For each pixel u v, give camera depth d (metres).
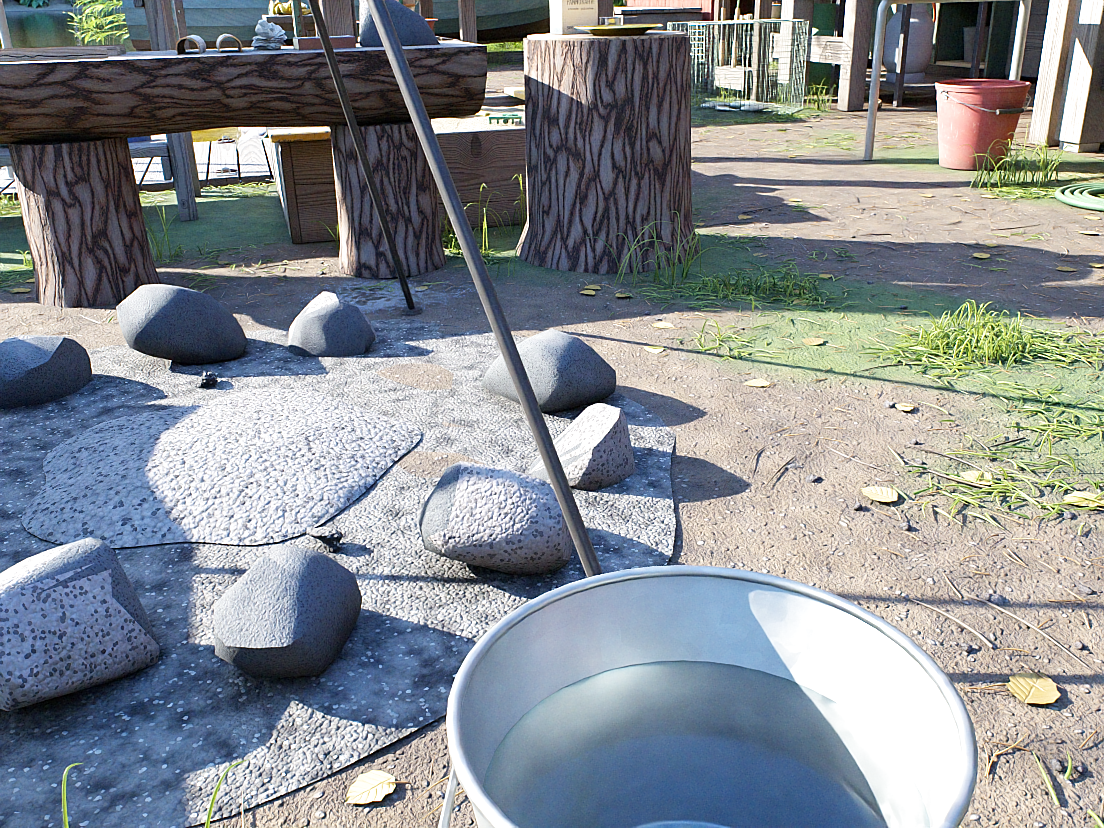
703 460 1.291
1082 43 3.410
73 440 1.349
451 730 0.479
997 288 1.981
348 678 0.885
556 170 2.128
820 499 1.187
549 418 1.416
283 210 2.803
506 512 0.984
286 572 0.877
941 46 6.529
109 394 1.542
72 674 0.827
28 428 1.425
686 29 5.673
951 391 1.485
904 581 1.012
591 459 1.188
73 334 1.831
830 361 1.612
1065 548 1.069
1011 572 1.025
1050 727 0.812
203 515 1.142
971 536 1.098
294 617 0.847
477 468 1.007
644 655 0.623
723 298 1.951
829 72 5.547
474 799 0.439
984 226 2.487
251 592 0.861
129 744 0.812
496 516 0.984
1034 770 0.767
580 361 1.407
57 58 1.849
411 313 1.900
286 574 0.875
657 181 2.127
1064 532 1.099
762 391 1.499
